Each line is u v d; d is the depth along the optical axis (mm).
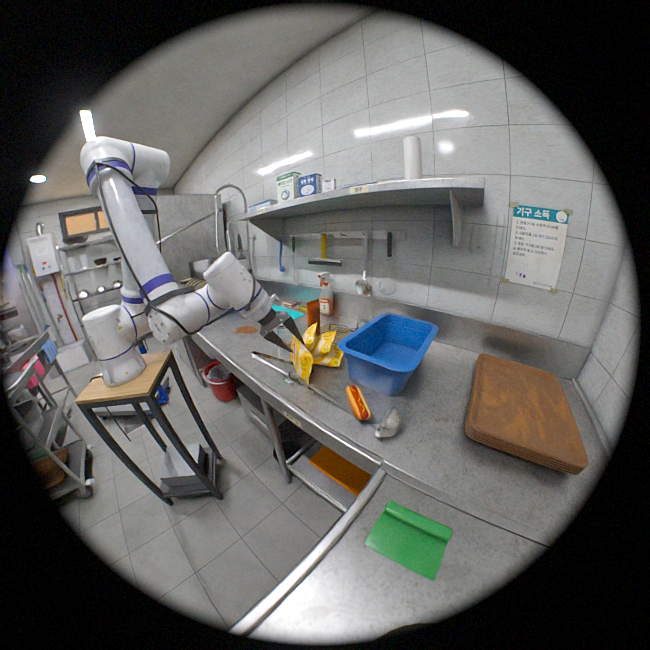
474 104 439
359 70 618
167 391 1797
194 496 903
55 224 1604
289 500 947
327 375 712
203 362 1900
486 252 645
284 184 969
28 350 822
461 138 534
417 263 859
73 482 622
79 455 792
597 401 331
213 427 1437
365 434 473
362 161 839
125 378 595
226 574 545
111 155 312
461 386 594
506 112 384
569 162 322
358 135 791
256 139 1225
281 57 721
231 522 796
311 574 198
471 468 336
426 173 684
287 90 898
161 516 740
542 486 240
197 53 565
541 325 563
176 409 1580
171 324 406
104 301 2490
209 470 963
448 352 795
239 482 1035
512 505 234
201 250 1641
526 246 530
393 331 877
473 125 482
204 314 507
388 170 781
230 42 549
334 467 936
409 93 560
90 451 931
